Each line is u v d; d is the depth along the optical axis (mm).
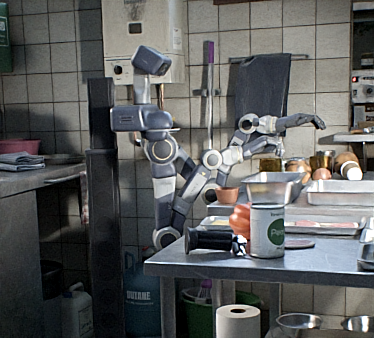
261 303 3249
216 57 3323
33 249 2933
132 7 3190
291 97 3235
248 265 1446
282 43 3205
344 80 3140
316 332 2449
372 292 3271
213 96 3363
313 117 2417
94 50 3533
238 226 1667
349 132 3086
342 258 1477
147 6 3165
